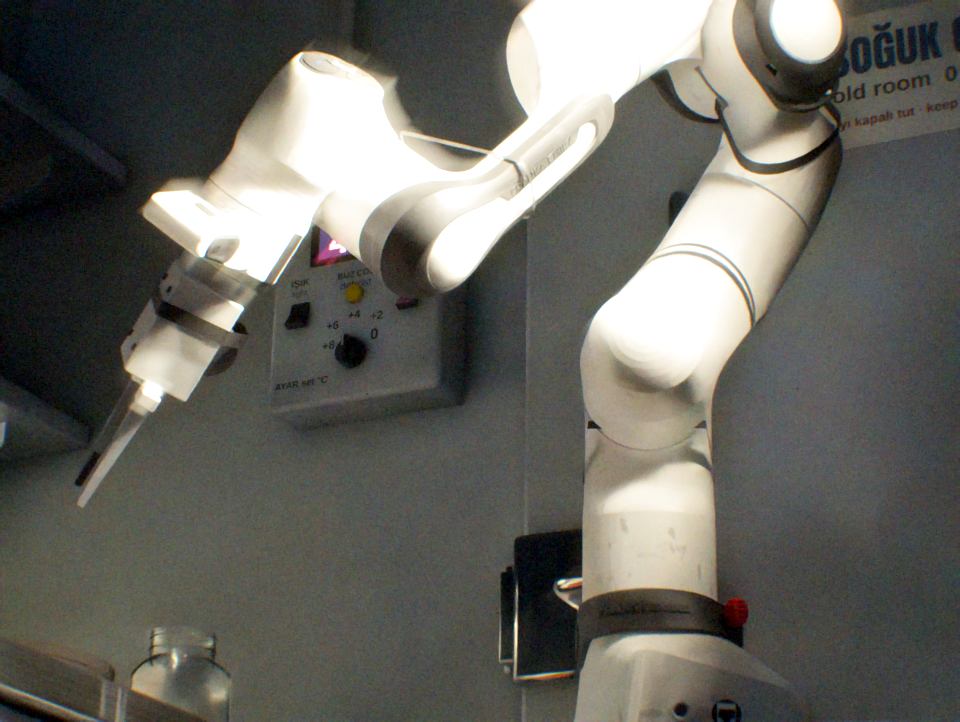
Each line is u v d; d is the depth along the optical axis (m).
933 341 2.062
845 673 1.976
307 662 2.332
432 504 2.337
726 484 2.103
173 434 2.532
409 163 1.650
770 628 2.026
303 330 2.416
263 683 2.347
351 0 2.632
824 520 2.043
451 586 2.288
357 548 2.358
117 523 2.520
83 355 2.642
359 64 2.620
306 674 2.327
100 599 2.489
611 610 1.662
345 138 1.610
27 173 2.635
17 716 1.727
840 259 2.140
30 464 2.615
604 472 1.775
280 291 2.451
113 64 2.811
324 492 2.406
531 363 2.256
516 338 2.369
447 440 2.359
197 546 2.456
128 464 2.546
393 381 2.335
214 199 1.612
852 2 2.247
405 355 2.341
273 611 2.376
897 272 2.107
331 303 2.412
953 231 2.096
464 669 2.243
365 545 2.355
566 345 2.245
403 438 2.386
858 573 2.008
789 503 2.066
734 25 1.780
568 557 2.123
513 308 2.386
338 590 2.349
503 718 2.202
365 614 2.322
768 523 2.068
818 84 1.783
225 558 2.432
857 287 2.120
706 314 1.715
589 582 1.699
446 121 2.527
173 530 2.480
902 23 2.210
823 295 2.134
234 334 1.642
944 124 2.144
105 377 2.613
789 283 2.156
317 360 2.391
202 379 2.544
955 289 2.072
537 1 1.773
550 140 1.678
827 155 1.827
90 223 2.721
